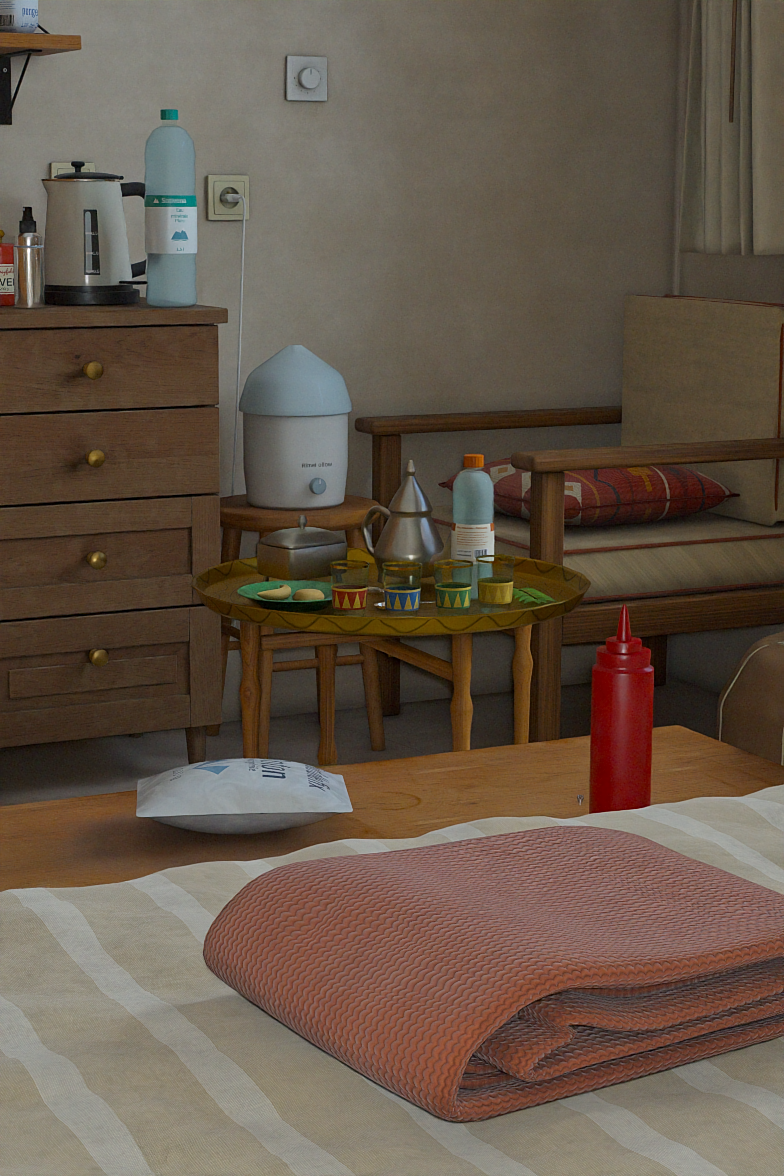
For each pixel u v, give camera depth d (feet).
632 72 14.688
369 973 4.087
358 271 14.042
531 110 14.401
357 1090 4.041
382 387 14.248
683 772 7.273
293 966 4.208
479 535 10.829
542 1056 3.878
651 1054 4.045
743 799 5.953
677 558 12.885
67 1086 4.026
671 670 15.526
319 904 4.339
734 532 13.103
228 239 13.620
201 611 12.495
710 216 13.501
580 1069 3.974
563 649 15.180
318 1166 3.708
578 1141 3.827
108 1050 4.205
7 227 12.999
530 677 11.423
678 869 4.612
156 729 12.490
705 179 13.470
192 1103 3.986
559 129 14.515
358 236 14.002
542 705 12.417
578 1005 3.957
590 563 12.645
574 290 14.761
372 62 13.853
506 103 14.313
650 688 6.458
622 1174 3.691
